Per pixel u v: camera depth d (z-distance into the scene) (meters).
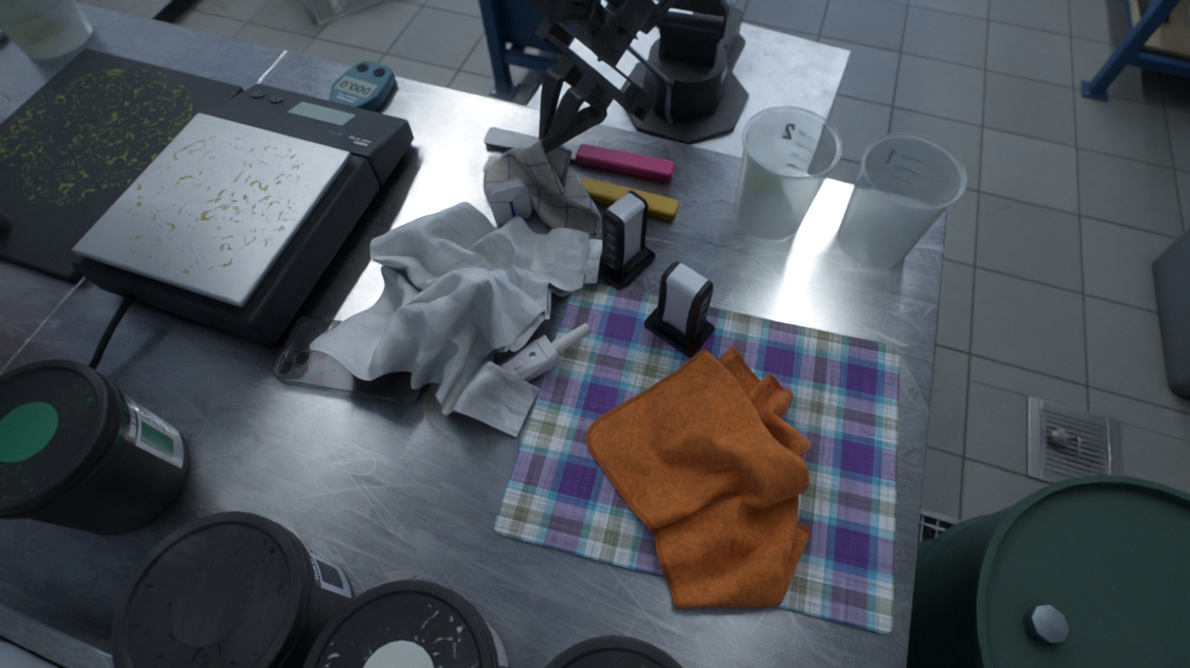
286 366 0.615
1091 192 1.898
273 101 0.734
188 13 2.350
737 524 0.508
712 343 0.622
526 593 0.512
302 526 0.539
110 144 0.745
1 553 0.528
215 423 0.586
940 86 2.132
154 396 0.599
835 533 0.532
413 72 2.177
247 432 0.581
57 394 0.474
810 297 0.651
